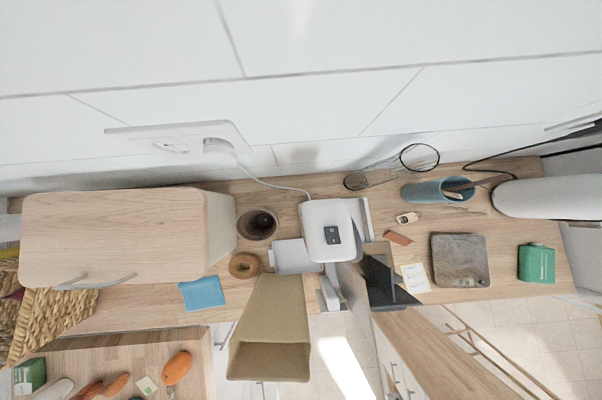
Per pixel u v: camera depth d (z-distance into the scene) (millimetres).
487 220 383
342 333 1217
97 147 165
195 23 64
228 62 82
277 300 264
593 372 1190
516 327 1217
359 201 359
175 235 232
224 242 305
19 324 254
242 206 387
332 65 89
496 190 373
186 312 368
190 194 237
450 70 99
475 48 85
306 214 190
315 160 281
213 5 59
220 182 392
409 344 846
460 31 76
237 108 120
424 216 384
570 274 372
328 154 252
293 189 384
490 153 335
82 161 200
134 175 285
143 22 62
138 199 236
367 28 71
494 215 384
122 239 232
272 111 127
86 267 229
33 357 361
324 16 65
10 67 76
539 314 1224
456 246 360
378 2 62
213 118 130
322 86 104
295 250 375
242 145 178
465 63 95
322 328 1220
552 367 1194
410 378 731
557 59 97
